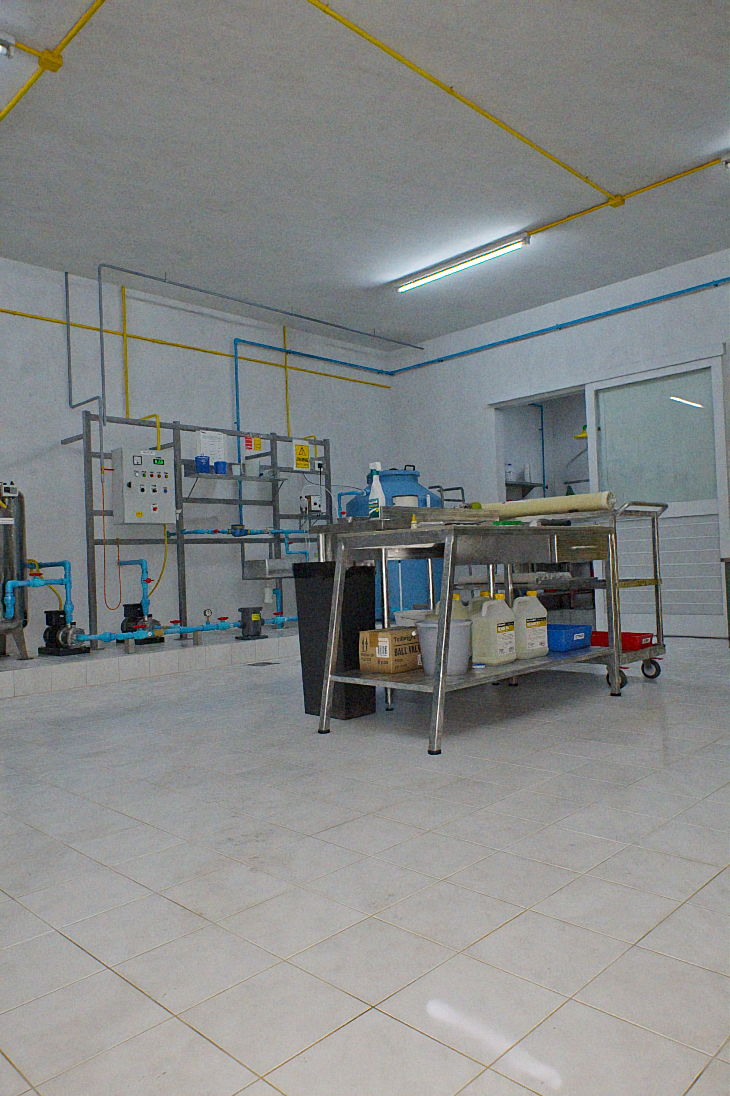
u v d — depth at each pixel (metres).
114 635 4.810
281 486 6.928
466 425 7.327
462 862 1.662
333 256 5.478
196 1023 1.111
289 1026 1.094
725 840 1.727
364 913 1.440
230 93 3.554
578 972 1.205
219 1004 1.157
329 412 7.391
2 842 1.905
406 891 1.527
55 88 3.466
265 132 3.883
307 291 6.154
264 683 4.354
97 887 1.608
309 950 1.308
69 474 5.536
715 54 3.415
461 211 4.852
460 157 4.201
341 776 2.376
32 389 5.373
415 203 4.718
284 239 5.160
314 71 3.420
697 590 5.772
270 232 5.044
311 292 6.181
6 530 4.690
